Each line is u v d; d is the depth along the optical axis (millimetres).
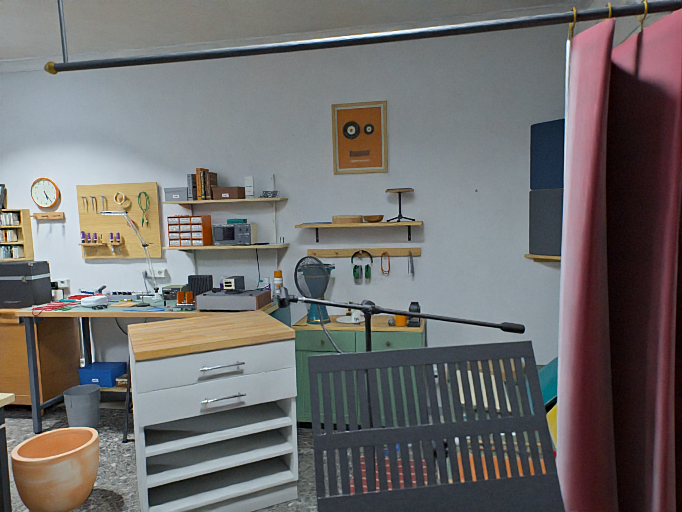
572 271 1146
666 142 1055
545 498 1008
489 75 3500
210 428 2634
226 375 2503
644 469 1187
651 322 1119
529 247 3541
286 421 2687
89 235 4161
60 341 4124
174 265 4113
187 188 3824
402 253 3717
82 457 2694
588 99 1088
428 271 3712
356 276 3711
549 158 3367
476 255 3633
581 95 1118
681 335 1238
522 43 3440
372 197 3740
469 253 3641
